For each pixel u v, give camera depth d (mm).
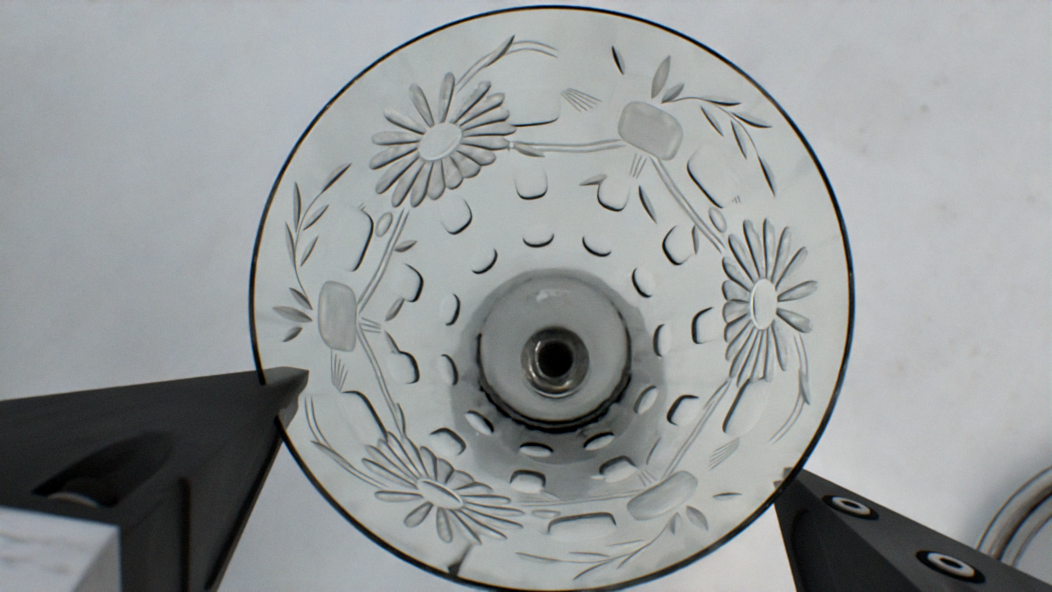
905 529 112
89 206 328
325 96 334
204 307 315
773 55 329
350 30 341
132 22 347
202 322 314
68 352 314
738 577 283
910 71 324
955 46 326
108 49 344
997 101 319
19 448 77
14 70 344
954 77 323
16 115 339
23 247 325
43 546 60
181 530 83
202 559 90
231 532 104
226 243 321
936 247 307
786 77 326
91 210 327
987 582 97
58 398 93
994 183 312
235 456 95
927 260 306
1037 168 312
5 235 327
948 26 328
